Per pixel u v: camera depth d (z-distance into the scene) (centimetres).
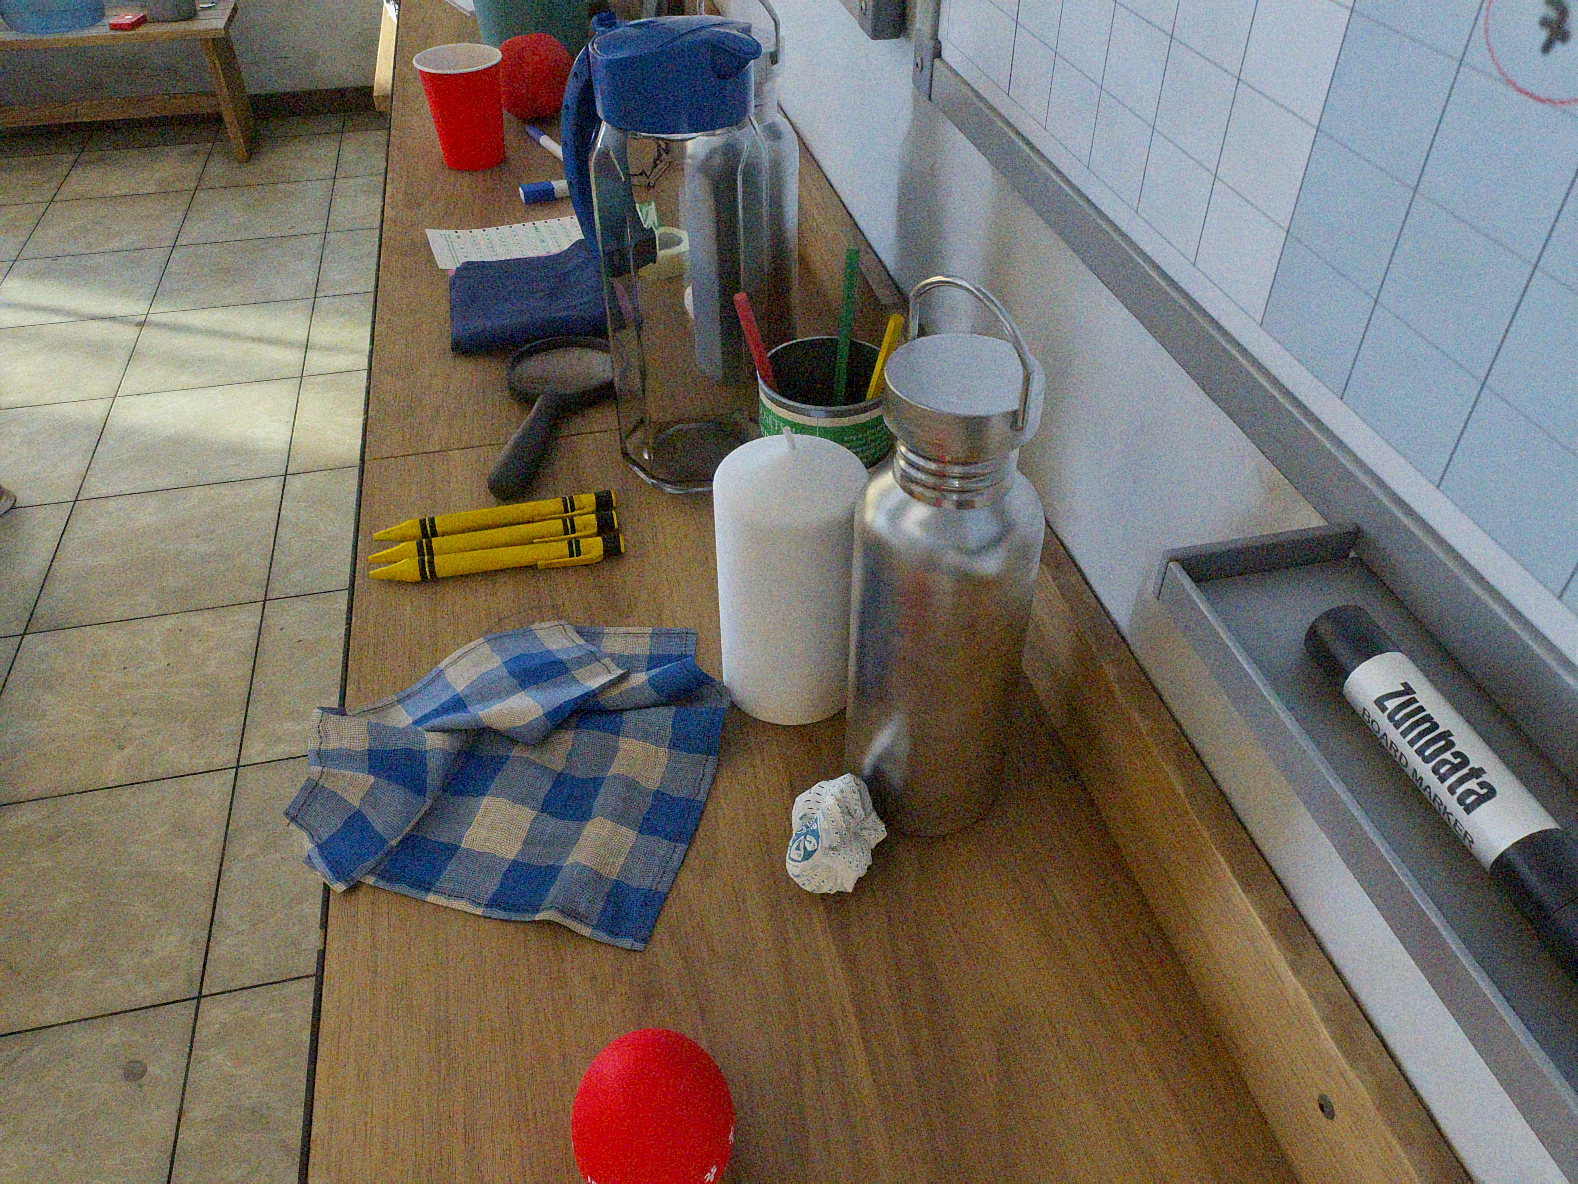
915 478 42.2
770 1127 42.7
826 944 48.4
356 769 52.2
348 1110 43.1
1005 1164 41.8
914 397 39.9
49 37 334.3
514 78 115.2
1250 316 36.7
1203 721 46.6
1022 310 58.3
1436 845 25.5
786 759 56.0
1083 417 53.3
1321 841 39.9
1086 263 46.4
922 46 60.6
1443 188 28.2
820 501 50.0
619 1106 36.7
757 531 50.0
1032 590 45.7
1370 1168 36.8
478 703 56.6
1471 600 28.8
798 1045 45.1
